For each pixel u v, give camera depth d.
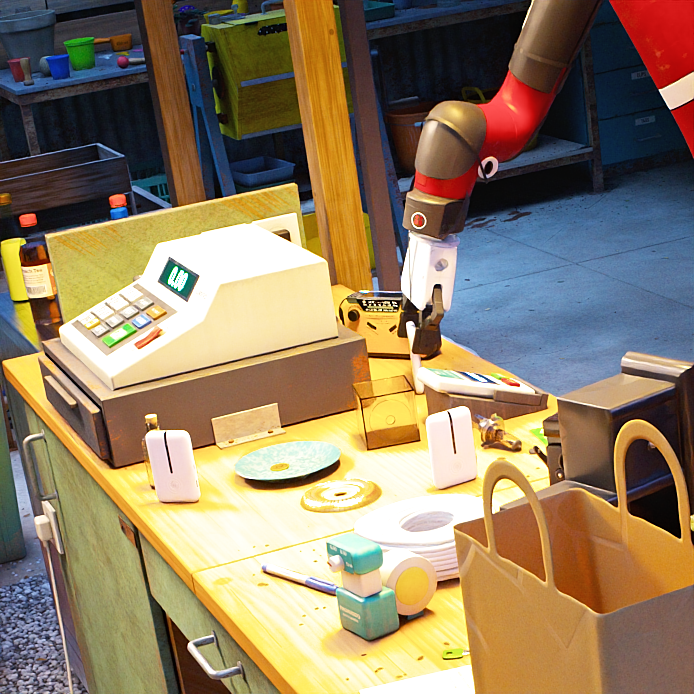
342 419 2.808
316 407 2.815
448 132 2.682
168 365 2.739
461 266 7.366
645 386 2.080
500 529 1.667
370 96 4.887
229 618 2.201
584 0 2.664
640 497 2.082
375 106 4.901
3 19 7.626
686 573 1.560
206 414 2.754
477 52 8.706
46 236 3.310
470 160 2.702
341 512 2.456
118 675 3.236
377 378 2.973
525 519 1.675
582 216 7.868
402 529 2.232
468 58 8.692
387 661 2.029
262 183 7.745
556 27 2.689
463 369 2.957
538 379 5.928
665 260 7.045
